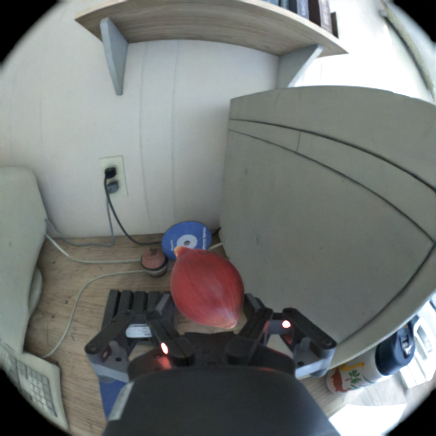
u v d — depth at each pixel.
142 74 0.270
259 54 0.299
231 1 0.102
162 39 0.225
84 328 0.205
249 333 0.081
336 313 0.107
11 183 0.134
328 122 0.106
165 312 0.120
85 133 0.295
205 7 0.119
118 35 0.144
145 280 0.345
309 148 0.133
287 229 0.179
